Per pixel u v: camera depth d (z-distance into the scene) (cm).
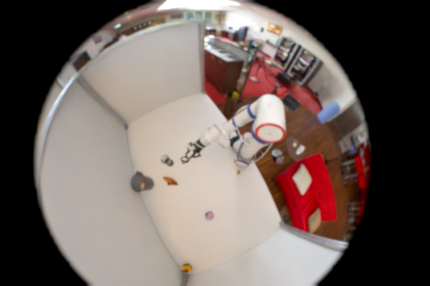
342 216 113.5
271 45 263.8
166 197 84.4
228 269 56.0
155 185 87.2
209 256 69.2
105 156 56.9
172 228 77.1
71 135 27.9
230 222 77.9
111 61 36.3
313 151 180.3
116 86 58.9
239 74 171.1
